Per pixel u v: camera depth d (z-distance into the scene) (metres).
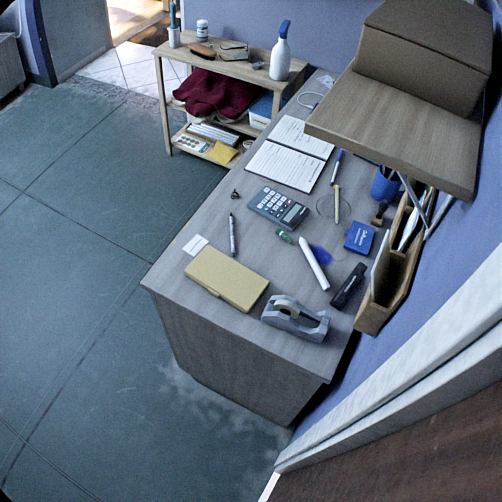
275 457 1.374
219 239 1.003
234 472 1.333
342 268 0.977
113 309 1.673
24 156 2.194
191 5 1.725
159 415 1.434
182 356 1.309
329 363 0.835
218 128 2.236
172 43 1.675
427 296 0.445
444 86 0.462
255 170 1.142
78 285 1.726
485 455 0.195
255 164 1.157
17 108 2.488
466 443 0.229
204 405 1.471
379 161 0.433
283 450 1.297
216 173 2.177
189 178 2.144
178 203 2.037
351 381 0.710
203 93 1.822
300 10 1.520
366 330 0.675
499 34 0.553
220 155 2.123
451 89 0.460
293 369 0.888
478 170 0.437
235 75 1.580
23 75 2.500
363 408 0.446
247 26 1.696
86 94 2.580
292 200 1.078
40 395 1.422
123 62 2.848
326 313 0.839
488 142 0.433
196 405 1.469
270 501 1.145
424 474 0.264
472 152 0.439
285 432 1.431
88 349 1.559
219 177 2.161
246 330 0.868
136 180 2.115
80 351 1.550
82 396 1.444
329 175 1.161
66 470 1.265
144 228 1.933
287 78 1.575
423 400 0.309
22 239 1.846
